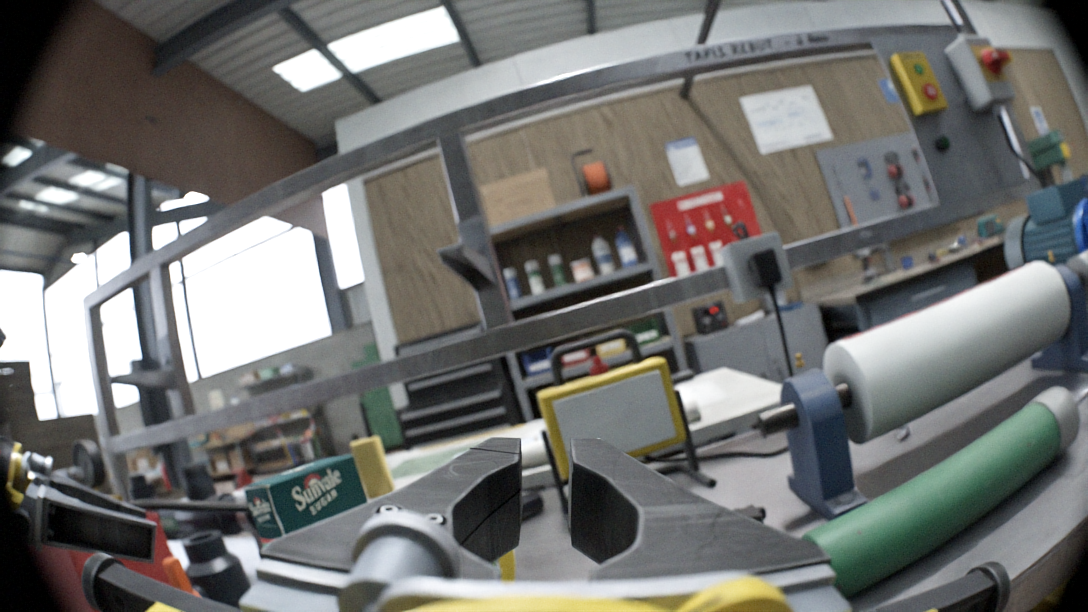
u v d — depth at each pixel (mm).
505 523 126
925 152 725
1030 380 433
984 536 240
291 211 8590
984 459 259
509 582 409
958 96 719
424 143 803
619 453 136
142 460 7033
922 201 3049
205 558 392
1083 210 460
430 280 3336
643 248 3174
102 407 853
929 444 433
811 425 391
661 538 87
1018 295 373
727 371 1321
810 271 3136
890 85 3110
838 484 386
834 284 3084
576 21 7799
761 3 7462
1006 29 3012
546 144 3305
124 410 10343
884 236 732
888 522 257
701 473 609
